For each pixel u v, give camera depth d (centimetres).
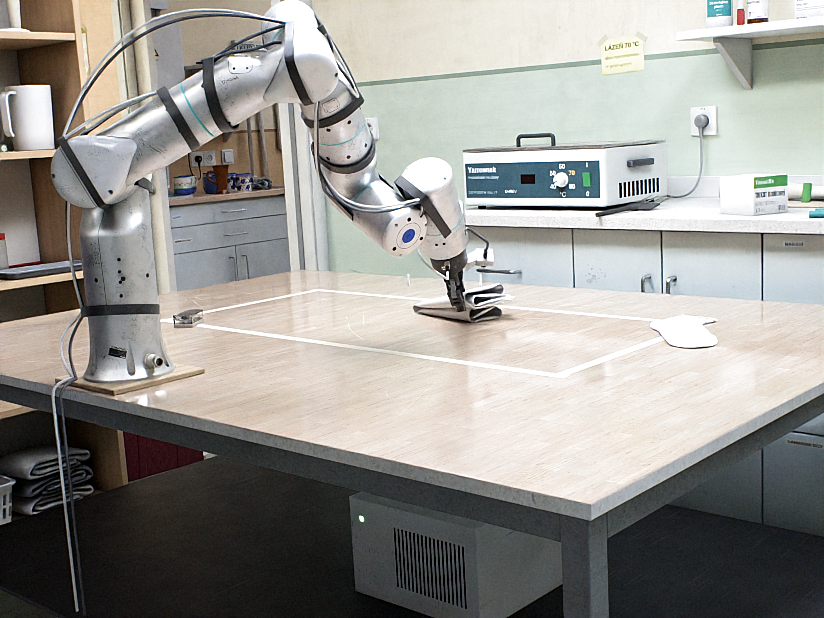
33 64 324.0
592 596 123.3
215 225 557.6
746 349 192.6
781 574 216.9
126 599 222.0
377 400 170.6
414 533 205.8
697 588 212.6
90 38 520.2
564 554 124.5
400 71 392.9
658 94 326.2
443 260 217.5
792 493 256.1
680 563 224.8
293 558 238.7
